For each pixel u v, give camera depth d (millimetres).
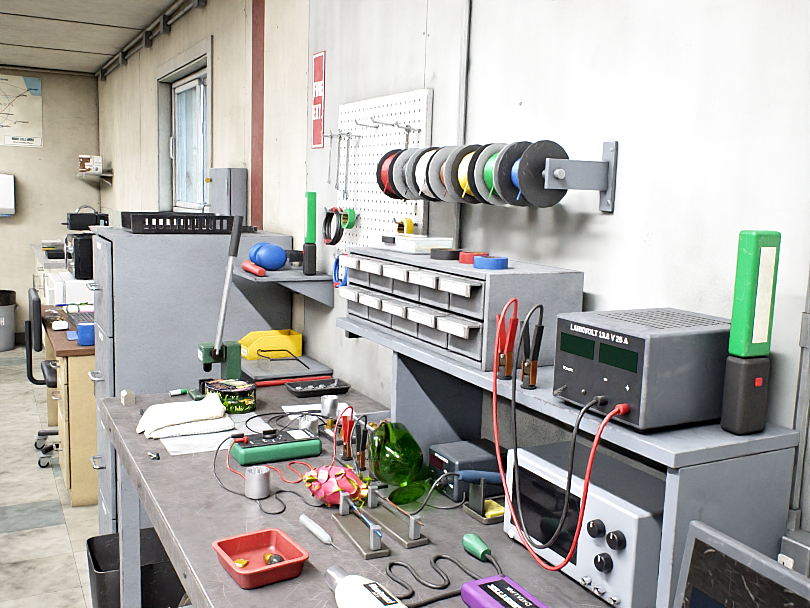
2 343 6831
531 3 1572
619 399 1020
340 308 2473
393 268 1542
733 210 1167
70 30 5148
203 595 1178
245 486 1529
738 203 1159
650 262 1316
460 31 1805
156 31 4712
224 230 2772
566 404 1133
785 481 1040
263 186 3101
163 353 2663
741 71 1147
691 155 1233
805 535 1061
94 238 2810
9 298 6820
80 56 6229
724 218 1182
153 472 1644
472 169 1476
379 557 1297
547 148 1355
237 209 3274
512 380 1183
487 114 1721
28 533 3371
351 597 1065
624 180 1363
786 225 1091
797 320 1082
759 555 789
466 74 1775
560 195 1382
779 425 1112
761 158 1122
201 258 2678
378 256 1662
